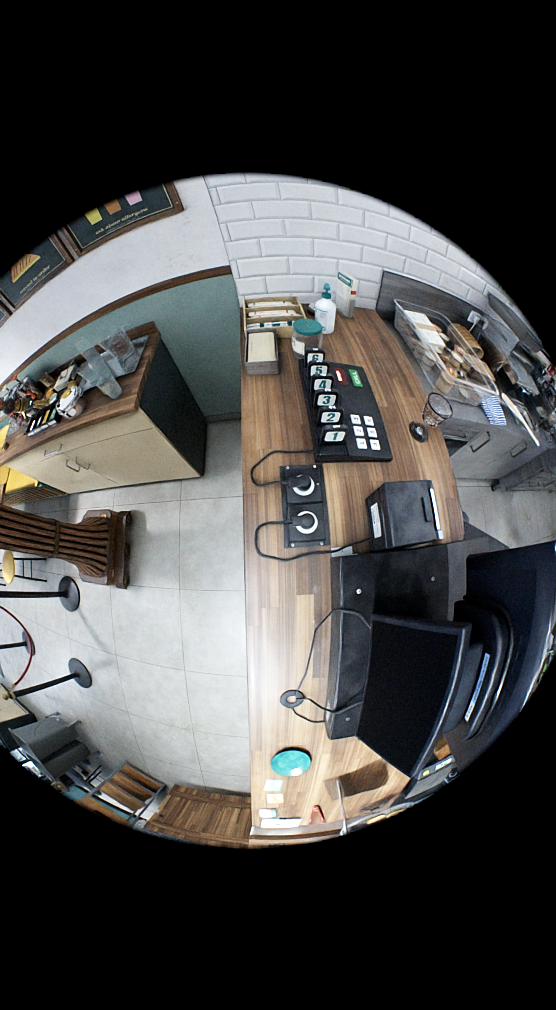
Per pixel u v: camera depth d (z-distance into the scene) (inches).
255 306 28.97
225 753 45.69
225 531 61.30
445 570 14.84
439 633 6.81
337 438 20.00
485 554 9.16
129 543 64.61
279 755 15.87
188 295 27.52
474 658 5.97
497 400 20.93
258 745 16.93
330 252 17.85
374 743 7.73
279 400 25.11
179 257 19.28
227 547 60.34
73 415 30.97
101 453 44.08
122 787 33.16
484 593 8.19
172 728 49.82
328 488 22.22
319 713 17.21
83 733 50.39
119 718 51.93
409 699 7.04
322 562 20.85
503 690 3.26
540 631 2.55
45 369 34.53
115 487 69.57
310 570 20.86
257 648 19.91
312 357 21.82
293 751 15.75
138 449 44.46
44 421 32.16
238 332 37.25
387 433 22.49
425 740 4.57
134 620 59.43
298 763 15.32
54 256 8.91
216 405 61.19
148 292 25.01
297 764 15.28
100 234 9.49
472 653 6.13
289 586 20.82
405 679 7.88
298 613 20.15
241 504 62.22
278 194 7.54
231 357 44.10
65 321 24.70
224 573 59.02
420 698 6.39
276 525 22.20
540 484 32.24
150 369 34.22
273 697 18.43
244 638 54.66
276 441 24.02
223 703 50.79
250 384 26.19
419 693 6.60
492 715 2.91
